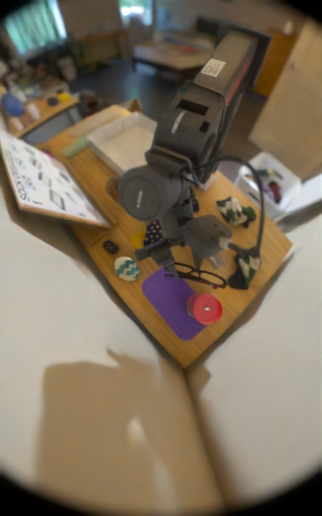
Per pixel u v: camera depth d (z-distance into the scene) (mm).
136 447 91
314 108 847
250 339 335
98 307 305
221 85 136
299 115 1001
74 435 67
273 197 924
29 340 107
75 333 175
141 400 165
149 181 144
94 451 65
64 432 65
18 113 571
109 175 573
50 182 365
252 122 1802
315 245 401
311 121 949
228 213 489
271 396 165
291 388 152
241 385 230
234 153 1576
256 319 387
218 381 285
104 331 247
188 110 161
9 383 64
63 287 236
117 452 75
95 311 278
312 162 1198
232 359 320
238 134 1691
